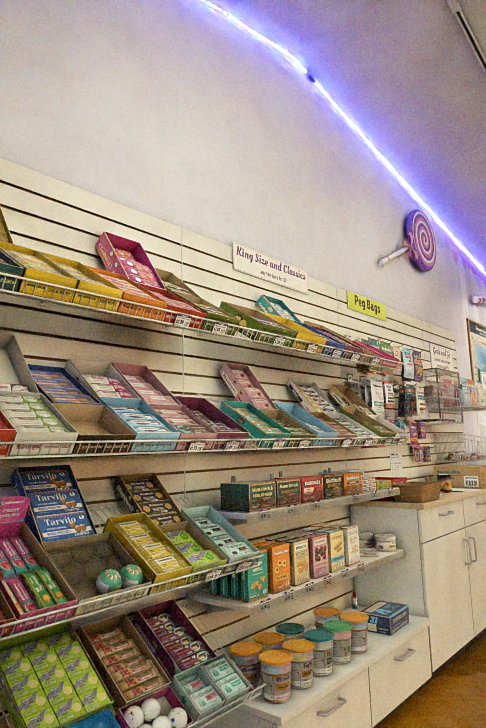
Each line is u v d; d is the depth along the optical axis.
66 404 1.474
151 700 1.499
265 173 2.780
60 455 1.308
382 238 3.766
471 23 2.835
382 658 2.262
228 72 2.644
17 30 1.790
